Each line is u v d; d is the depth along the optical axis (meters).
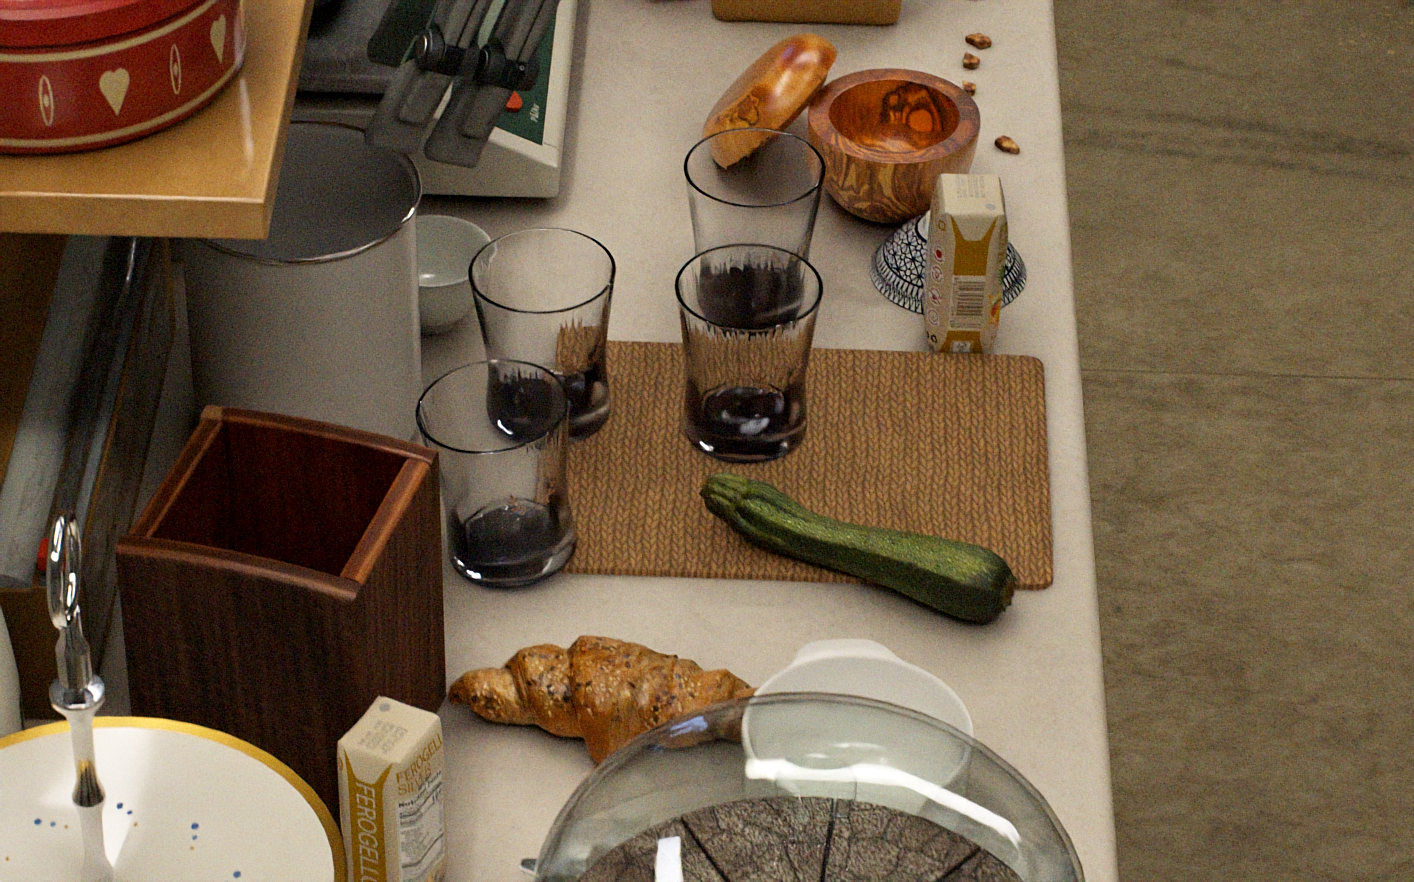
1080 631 2.081
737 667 2.054
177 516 1.909
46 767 1.745
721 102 2.395
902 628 2.080
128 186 1.755
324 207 2.189
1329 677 3.416
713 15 2.549
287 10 1.871
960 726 1.945
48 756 1.749
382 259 2.086
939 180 2.228
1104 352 3.777
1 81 1.745
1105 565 3.529
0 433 2.055
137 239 2.192
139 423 2.150
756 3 2.532
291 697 1.896
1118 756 3.333
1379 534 3.569
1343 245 3.921
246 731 1.919
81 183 1.756
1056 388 2.245
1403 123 4.094
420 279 2.289
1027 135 2.446
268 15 1.867
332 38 2.353
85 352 2.130
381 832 1.869
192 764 1.747
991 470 2.179
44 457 2.054
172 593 1.877
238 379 2.118
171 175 1.762
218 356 2.118
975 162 2.422
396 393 2.147
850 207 2.348
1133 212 3.960
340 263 2.069
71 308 2.153
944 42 2.528
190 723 1.927
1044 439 2.201
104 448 2.046
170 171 1.765
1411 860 3.241
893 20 2.538
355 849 1.884
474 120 2.035
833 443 2.195
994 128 2.452
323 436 1.936
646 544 2.124
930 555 2.070
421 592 1.953
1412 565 3.536
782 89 2.345
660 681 1.982
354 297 2.086
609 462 2.179
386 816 1.861
